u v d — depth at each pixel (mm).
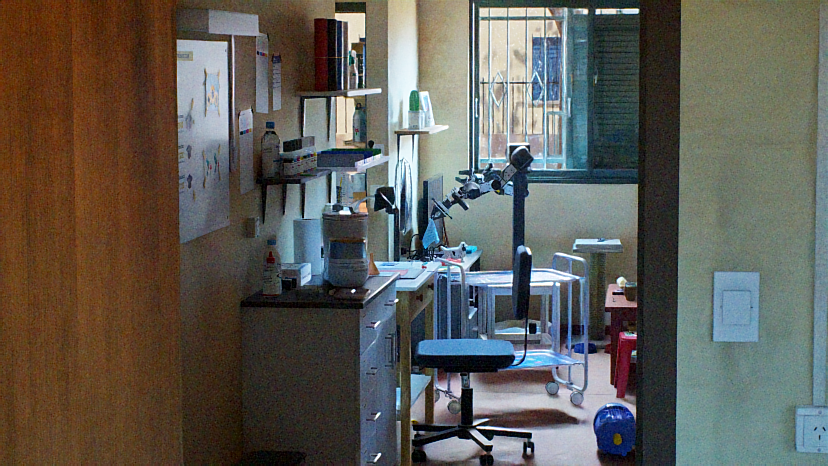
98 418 2661
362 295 6431
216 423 5994
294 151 6974
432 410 8139
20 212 2385
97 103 2636
